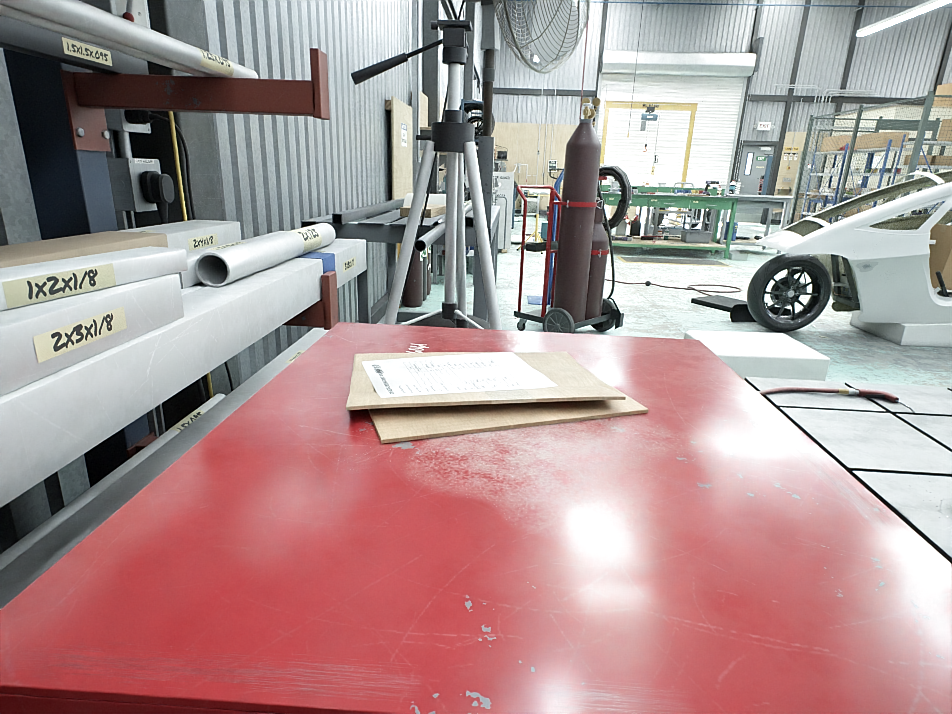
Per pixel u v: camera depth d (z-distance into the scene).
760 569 0.390
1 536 1.205
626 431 0.594
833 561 0.402
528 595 0.358
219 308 0.732
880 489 1.461
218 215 1.644
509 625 0.334
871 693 0.299
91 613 0.333
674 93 15.086
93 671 0.295
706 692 0.296
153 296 0.608
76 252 0.792
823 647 0.327
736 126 15.219
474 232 2.156
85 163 1.073
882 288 4.234
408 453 0.531
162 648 0.310
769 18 14.554
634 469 0.517
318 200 3.018
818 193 11.438
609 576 0.378
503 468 0.510
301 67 2.705
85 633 0.319
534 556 0.395
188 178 1.375
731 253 8.609
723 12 14.570
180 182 1.349
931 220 4.022
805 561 0.401
